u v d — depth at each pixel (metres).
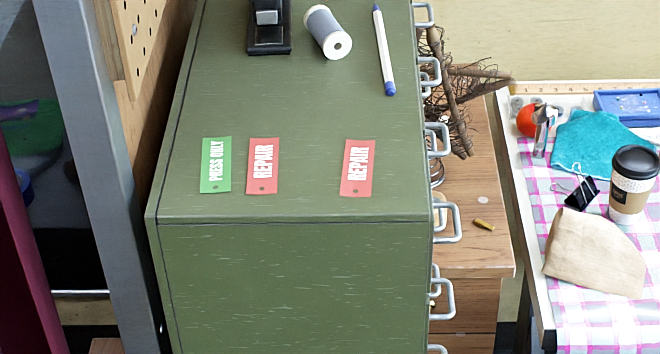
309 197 0.664
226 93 0.765
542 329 1.211
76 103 0.608
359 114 0.738
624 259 1.254
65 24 0.570
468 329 1.326
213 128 0.729
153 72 0.783
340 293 0.701
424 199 0.659
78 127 0.620
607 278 1.243
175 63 0.877
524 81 1.617
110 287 0.719
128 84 0.612
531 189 1.401
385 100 0.751
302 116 0.738
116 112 0.639
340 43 0.793
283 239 0.665
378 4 0.867
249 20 0.836
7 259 0.770
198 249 0.673
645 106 1.523
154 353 0.769
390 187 0.670
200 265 0.684
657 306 1.211
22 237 0.688
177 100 0.759
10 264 0.774
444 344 1.348
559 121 1.528
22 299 0.800
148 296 0.728
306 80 0.776
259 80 0.778
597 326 1.197
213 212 0.655
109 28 0.597
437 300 1.288
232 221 0.655
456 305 1.294
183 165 0.696
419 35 1.203
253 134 0.722
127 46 0.598
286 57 0.803
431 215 0.666
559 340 1.194
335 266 0.682
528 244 1.314
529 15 1.569
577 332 1.194
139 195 0.728
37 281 0.718
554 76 1.647
